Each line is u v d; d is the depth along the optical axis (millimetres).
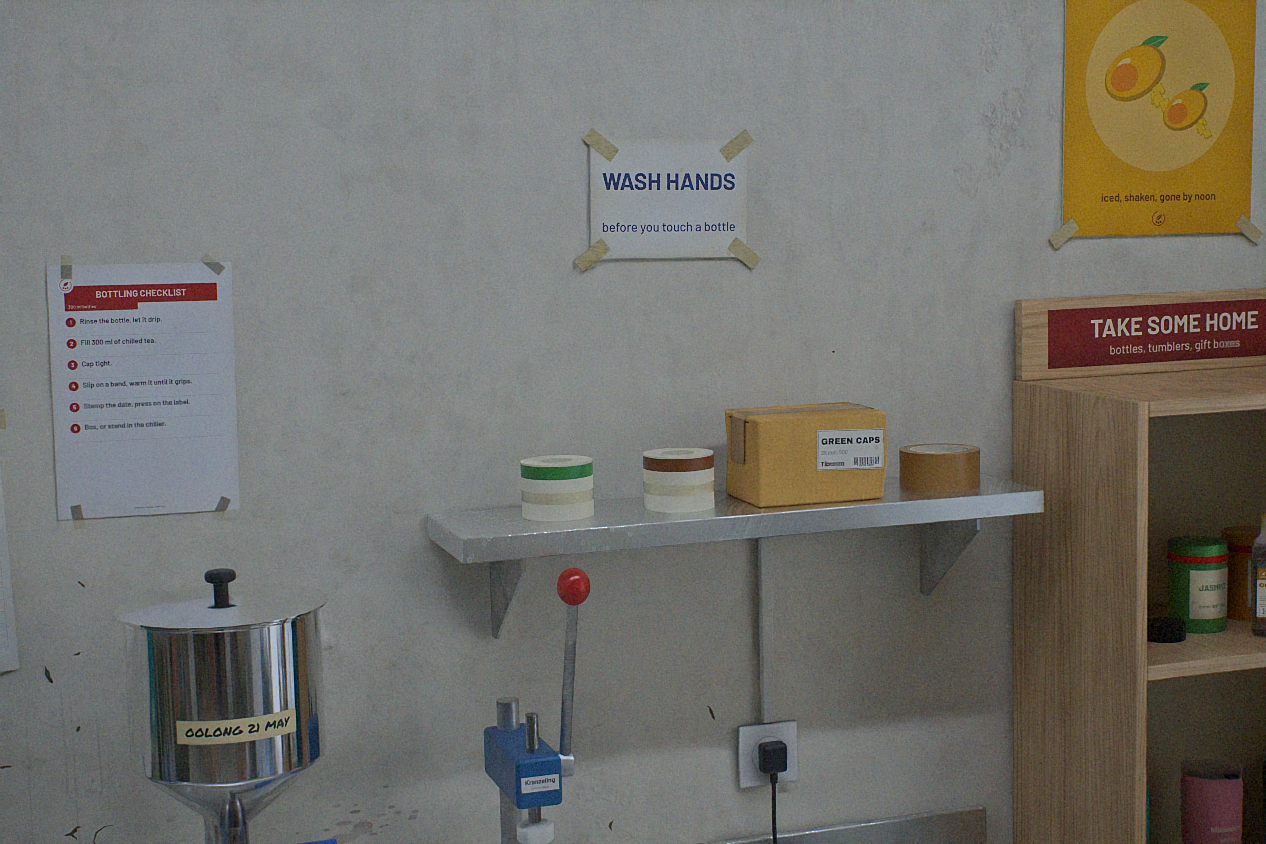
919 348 2633
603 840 2567
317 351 2377
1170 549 2612
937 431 2656
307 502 2394
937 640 2692
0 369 2264
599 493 2512
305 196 2352
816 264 2572
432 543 2449
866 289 2599
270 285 2350
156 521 2339
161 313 2312
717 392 2548
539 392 2472
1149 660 2463
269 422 2368
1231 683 2836
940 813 2700
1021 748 2720
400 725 2463
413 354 2415
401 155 2383
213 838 2206
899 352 2625
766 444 2406
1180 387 2537
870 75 2567
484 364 2445
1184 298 2721
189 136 2301
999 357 2673
